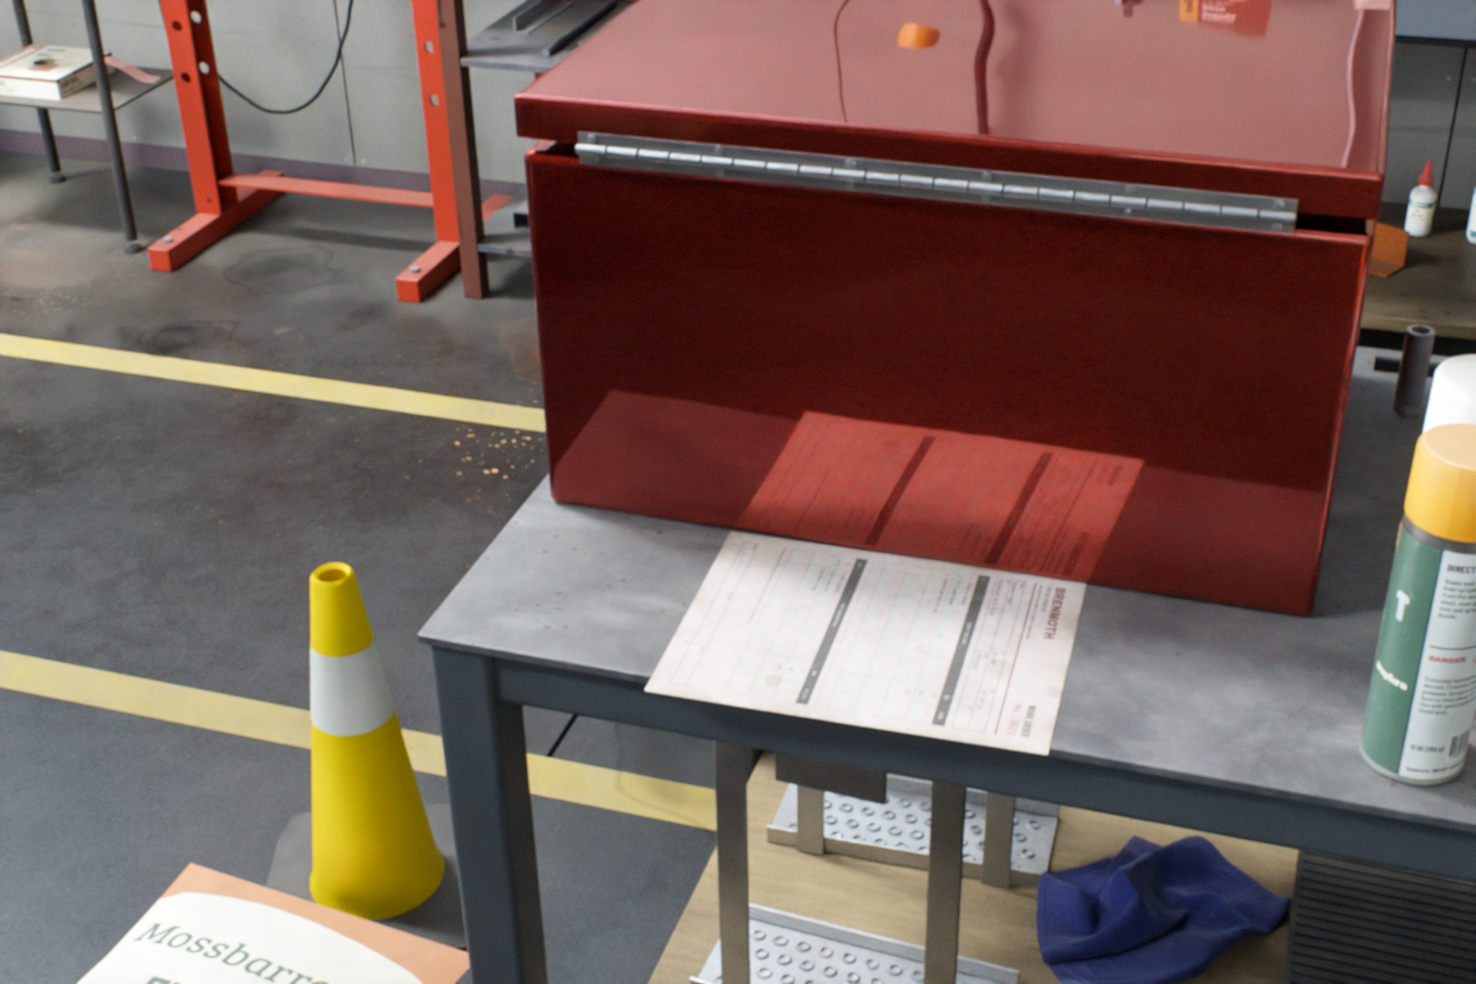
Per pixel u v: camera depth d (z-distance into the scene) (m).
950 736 1.250
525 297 3.816
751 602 1.394
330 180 4.367
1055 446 1.355
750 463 1.445
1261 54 1.396
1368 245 1.214
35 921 2.263
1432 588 1.129
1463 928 1.876
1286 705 1.274
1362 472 1.546
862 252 1.328
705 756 2.515
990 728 1.257
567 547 1.466
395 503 3.109
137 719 2.608
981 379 1.348
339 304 3.802
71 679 2.693
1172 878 1.954
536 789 2.461
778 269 1.355
